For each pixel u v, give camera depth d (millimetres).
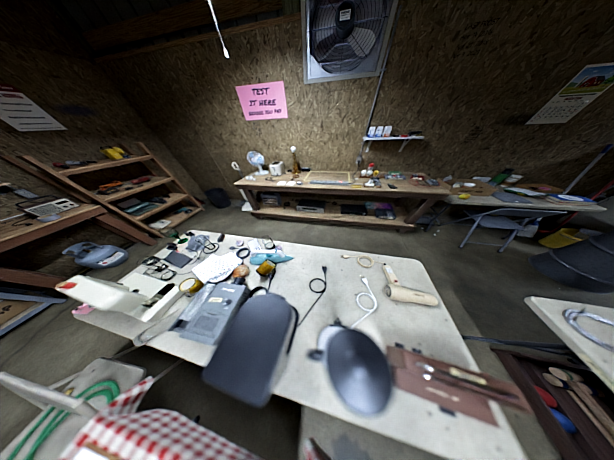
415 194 1378
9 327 1128
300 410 786
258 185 1698
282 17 1082
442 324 592
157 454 384
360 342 330
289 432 732
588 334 539
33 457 521
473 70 1098
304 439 714
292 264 877
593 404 715
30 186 1317
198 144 2132
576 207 1234
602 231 1578
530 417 735
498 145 1430
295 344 561
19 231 1093
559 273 1282
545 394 739
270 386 312
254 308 441
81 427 571
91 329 1158
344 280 774
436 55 1078
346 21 966
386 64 1161
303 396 454
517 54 1006
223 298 632
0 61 1135
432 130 1441
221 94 1561
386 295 672
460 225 2014
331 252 942
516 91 1137
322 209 2007
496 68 1070
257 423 758
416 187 1423
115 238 1896
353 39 1130
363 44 1099
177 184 2195
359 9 1068
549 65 1015
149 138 2082
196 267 866
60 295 1416
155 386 884
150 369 948
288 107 1532
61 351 1049
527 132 1313
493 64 1059
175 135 2089
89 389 646
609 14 841
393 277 731
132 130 1902
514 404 344
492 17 919
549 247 1625
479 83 1143
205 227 2260
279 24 1110
